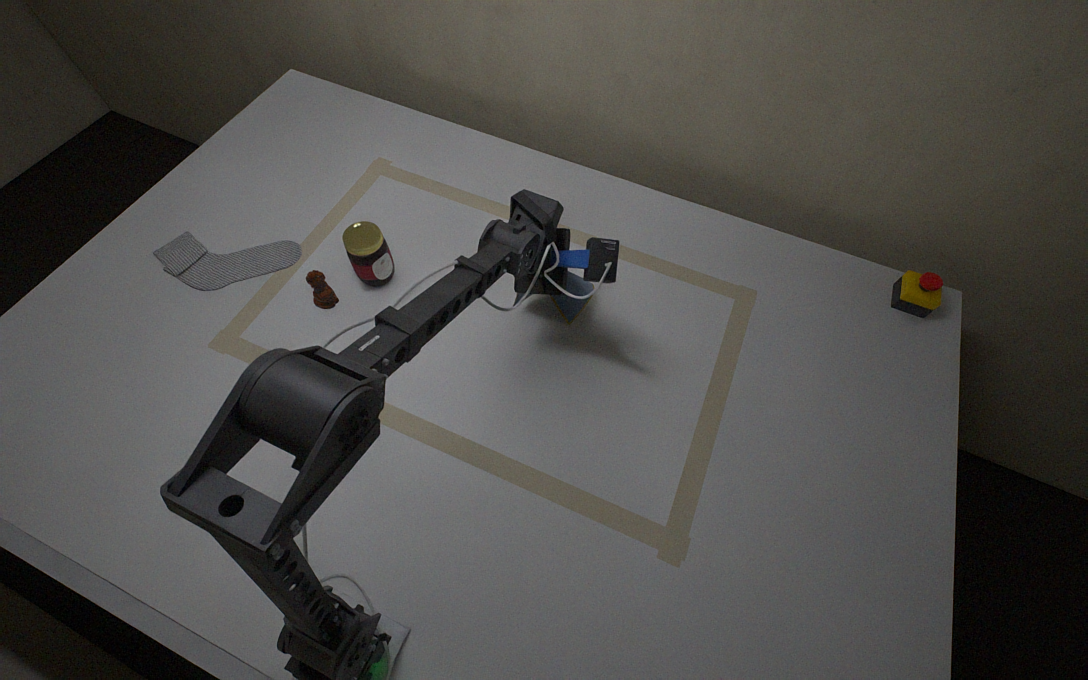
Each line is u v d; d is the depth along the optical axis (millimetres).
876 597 811
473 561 818
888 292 1112
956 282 1208
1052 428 1442
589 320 1052
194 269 1079
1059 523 1585
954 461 926
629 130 1262
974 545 1545
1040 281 1118
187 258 1074
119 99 2269
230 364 977
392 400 951
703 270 1126
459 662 750
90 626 1369
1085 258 1039
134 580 790
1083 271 1061
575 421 942
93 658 1270
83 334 999
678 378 992
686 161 1263
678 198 1232
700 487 888
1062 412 1381
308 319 1032
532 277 839
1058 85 841
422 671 743
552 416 945
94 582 789
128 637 1360
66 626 1359
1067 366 1260
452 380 975
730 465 910
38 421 910
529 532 843
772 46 977
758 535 852
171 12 1651
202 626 762
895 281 1127
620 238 1164
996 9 800
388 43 1370
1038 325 1205
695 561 829
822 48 944
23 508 837
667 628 780
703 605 797
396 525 842
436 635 766
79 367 964
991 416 1508
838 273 1133
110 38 1919
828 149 1088
